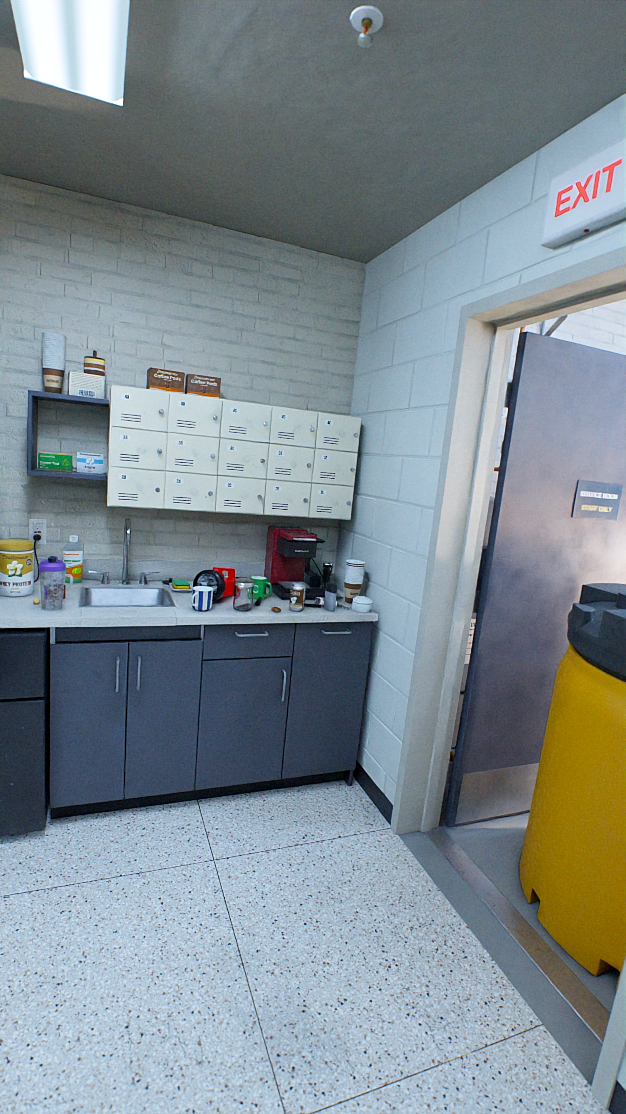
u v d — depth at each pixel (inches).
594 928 68.40
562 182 59.67
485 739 94.37
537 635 93.81
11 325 89.75
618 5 44.39
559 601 94.06
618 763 65.76
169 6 49.32
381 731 98.98
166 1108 50.05
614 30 46.97
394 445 97.21
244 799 98.34
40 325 91.31
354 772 108.63
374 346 105.33
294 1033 58.21
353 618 95.78
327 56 53.92
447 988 65.18
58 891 73.79
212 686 90.18
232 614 88.45
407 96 58.71
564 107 57.72
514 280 69.46
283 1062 55.16
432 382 86.43
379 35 50.54
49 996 59.38
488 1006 63.30
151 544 105.34
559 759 75.24
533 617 92.64
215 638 88.69
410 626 90.87
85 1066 52.85
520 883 83.86
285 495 102.68
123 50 51.63
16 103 66.15
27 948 64.84
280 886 78.83
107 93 57.67
